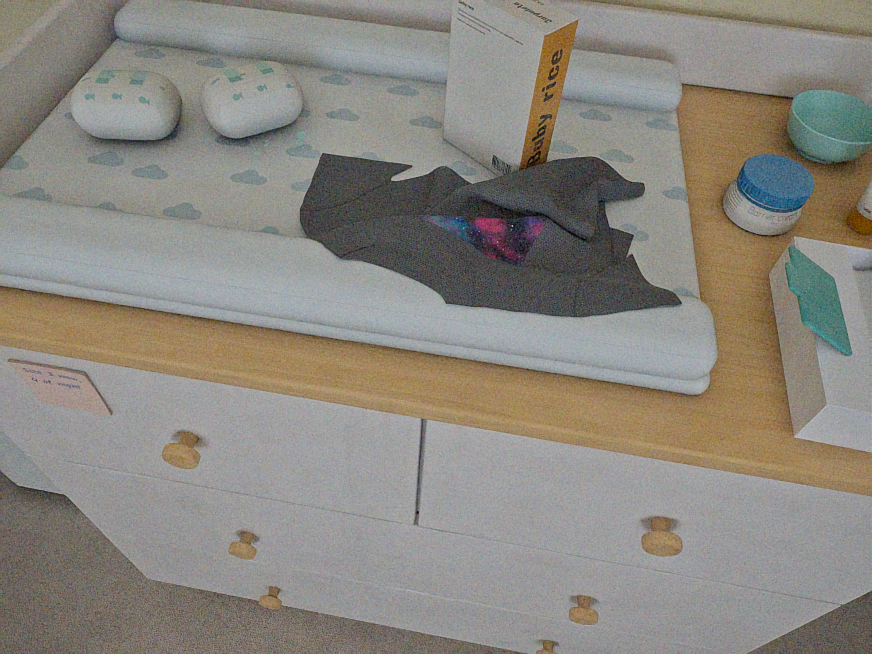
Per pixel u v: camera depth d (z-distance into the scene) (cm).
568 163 66.5
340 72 78.4
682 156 72.4
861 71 79.6
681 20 78.6
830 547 63.3
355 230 57.9
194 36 78.6
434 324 53.1
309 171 66.9
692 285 59.6
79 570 130.5
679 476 57.5
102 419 69.0
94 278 55.2
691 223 68.5
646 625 92.1
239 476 74.8
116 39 80.9
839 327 52.5
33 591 127.7
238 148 68.7
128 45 79.9
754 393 55.7
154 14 78.9
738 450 52.2
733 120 80.4
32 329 56.4
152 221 57.2
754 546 66.0
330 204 63.7
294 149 69.0
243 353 55.9
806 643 128.2
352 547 87.4
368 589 101.7
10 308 57.7
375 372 55.3
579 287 54.3
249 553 87.8
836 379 50.6
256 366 55.1
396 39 77.5
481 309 52.8
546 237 59.3
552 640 106.6
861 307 55.3
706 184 72.6
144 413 66.1
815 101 77.8
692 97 83.1
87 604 126.7
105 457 77.3
